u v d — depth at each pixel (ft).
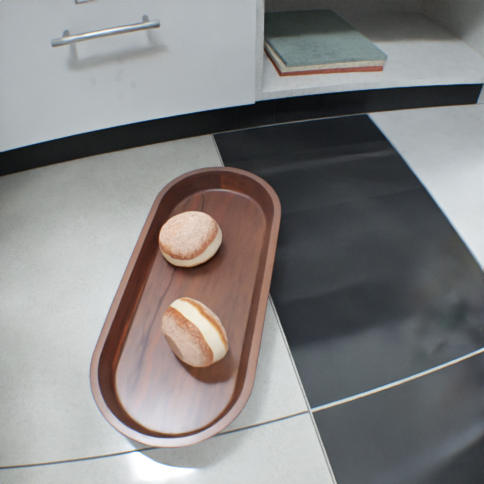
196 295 1.946
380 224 2.368
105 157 2.786
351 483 1.475
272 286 2.104
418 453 1.535
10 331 1.921
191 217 1.990
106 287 2.103
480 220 2.387
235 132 2.940
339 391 1.740
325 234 2.322
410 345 1.870
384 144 2.861
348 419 1.655
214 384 1.664
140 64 2.217
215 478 1.506
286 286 2.103
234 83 2.464
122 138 2.769
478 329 1.904
